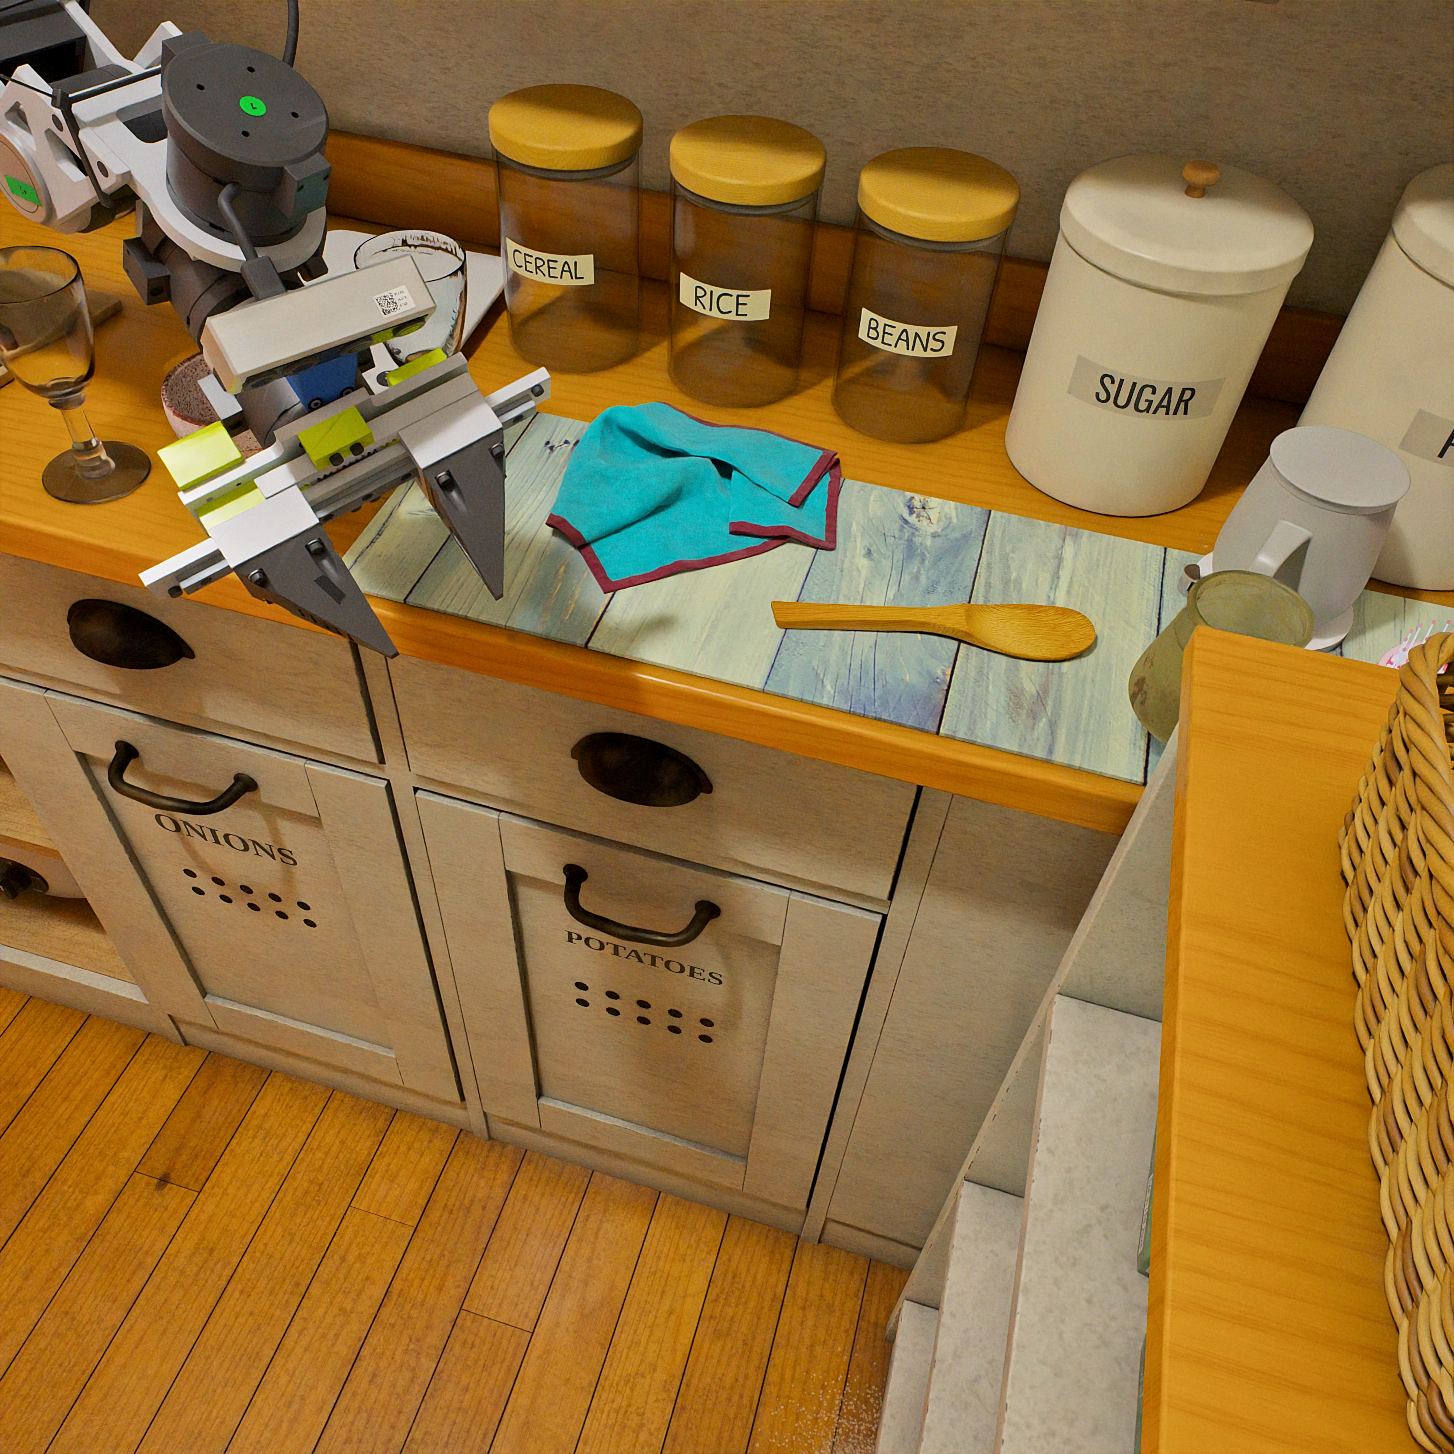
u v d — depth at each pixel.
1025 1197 0.709
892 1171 1.207
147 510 0.806
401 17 0.960
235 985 1.351
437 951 1.150
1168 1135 0.410
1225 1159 0.402
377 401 0.557
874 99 0.903
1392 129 0.826
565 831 0.948
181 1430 1.248
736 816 0.866
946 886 0.861
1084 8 0.826
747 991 1.049
